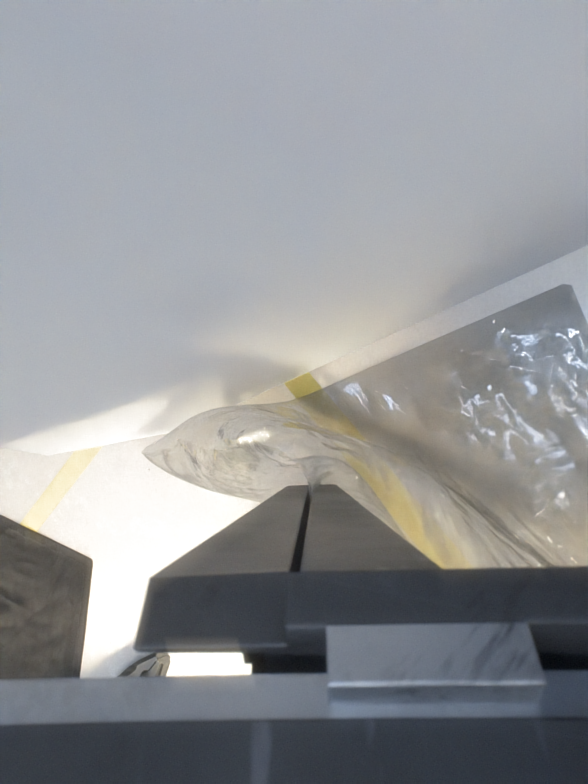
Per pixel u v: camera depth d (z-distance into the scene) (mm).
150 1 58
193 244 117
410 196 132
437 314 295
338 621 66
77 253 104
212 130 82
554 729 60
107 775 60
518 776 57
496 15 79
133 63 65
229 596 75
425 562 80
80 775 60
